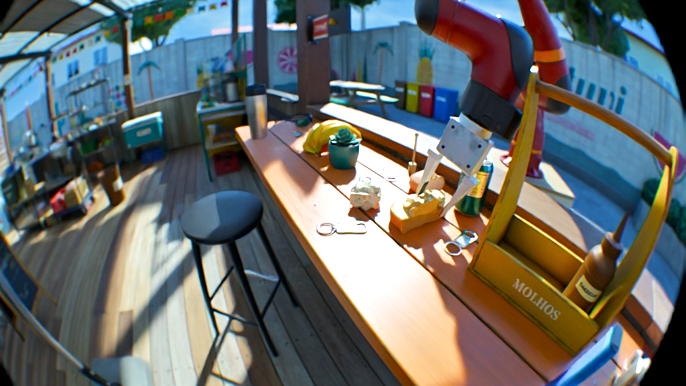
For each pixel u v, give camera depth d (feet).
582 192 7.979
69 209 5.979
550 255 0.880
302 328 3.892
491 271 0.923
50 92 6.422
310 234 1.361
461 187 1.211
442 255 1.174
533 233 0.982
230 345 3.454
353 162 2.070
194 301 4.205
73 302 3.159
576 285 0.573
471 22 0.754
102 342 2.672
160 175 9.671
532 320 0.698
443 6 0.783
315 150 2.368
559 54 1.051
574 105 0.526
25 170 5.947
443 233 1.332
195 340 3.416
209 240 2.345
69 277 3.774
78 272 4.056
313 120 3.763
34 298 1.977
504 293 0.857
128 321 3.368
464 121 1.061
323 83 4.039
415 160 2.131
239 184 8.706
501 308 0.819
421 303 0.925
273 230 6.393
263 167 2.175
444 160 1.897
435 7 0.797
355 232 1.361
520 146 0.763
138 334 3.184
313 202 1.654
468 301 0.895
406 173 2.049
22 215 5.749
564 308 0.545
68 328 2.467
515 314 0.768
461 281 1.004
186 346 3.262
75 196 6.082
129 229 6.096
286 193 1.761
